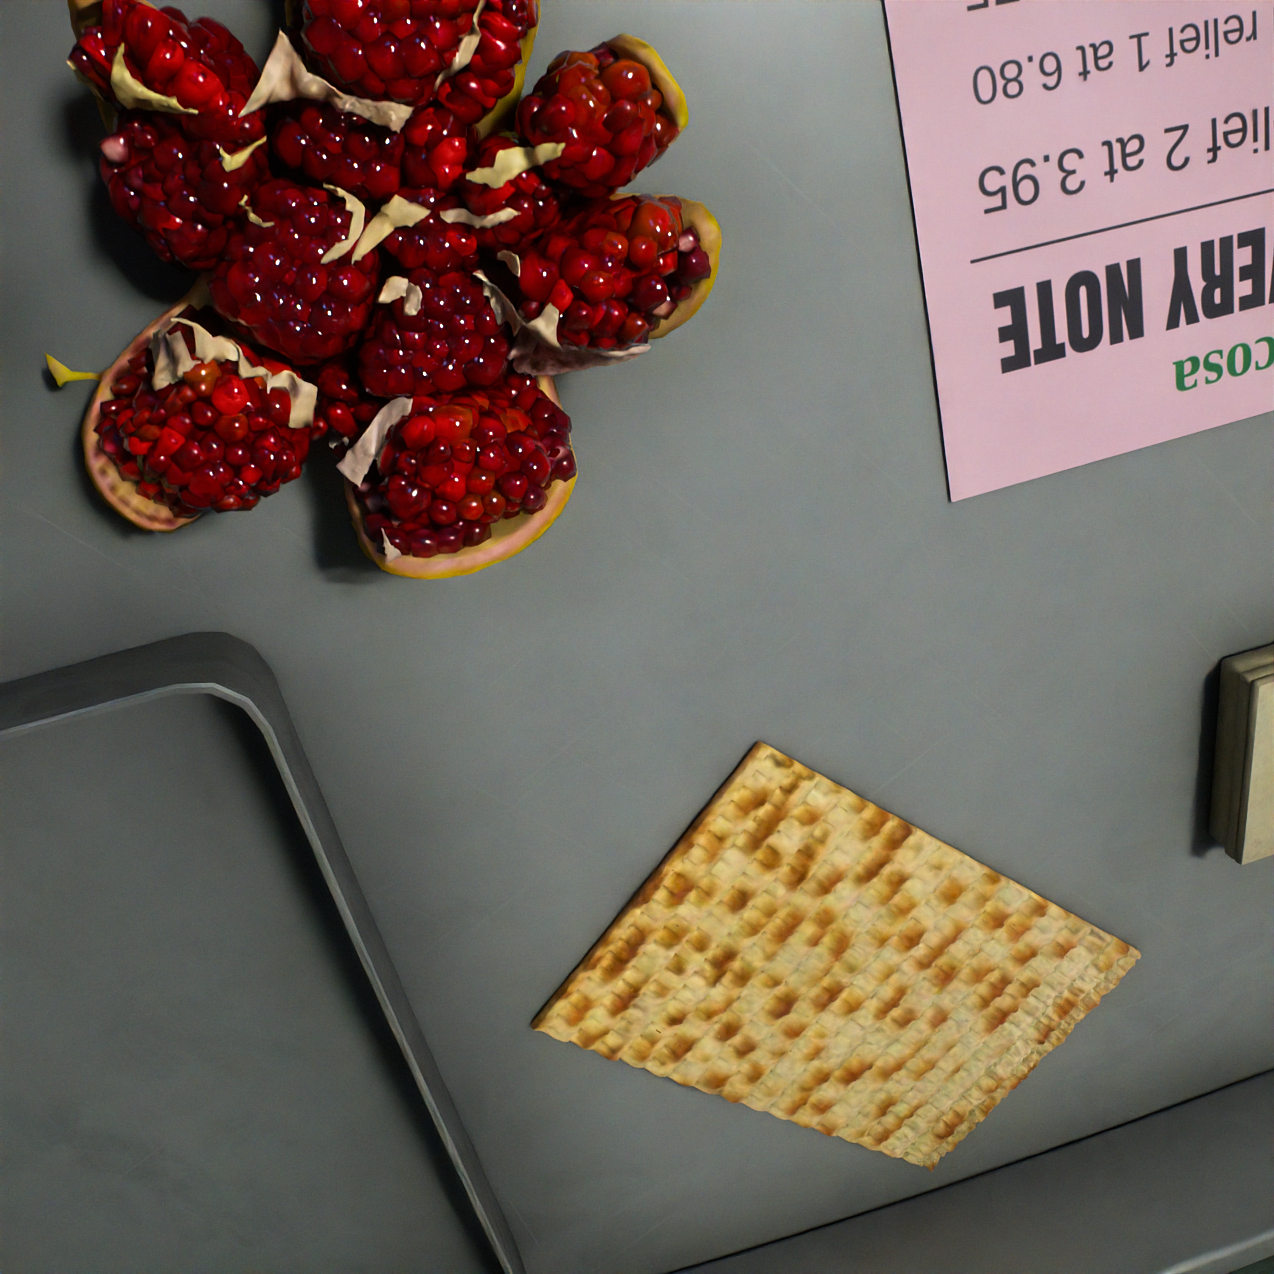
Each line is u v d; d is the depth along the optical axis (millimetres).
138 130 172
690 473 256
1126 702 311
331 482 240
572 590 263
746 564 269
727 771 294
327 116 178
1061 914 338
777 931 318
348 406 208
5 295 210
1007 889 330
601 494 254
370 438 205
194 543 240
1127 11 227
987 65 227
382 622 257
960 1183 392
